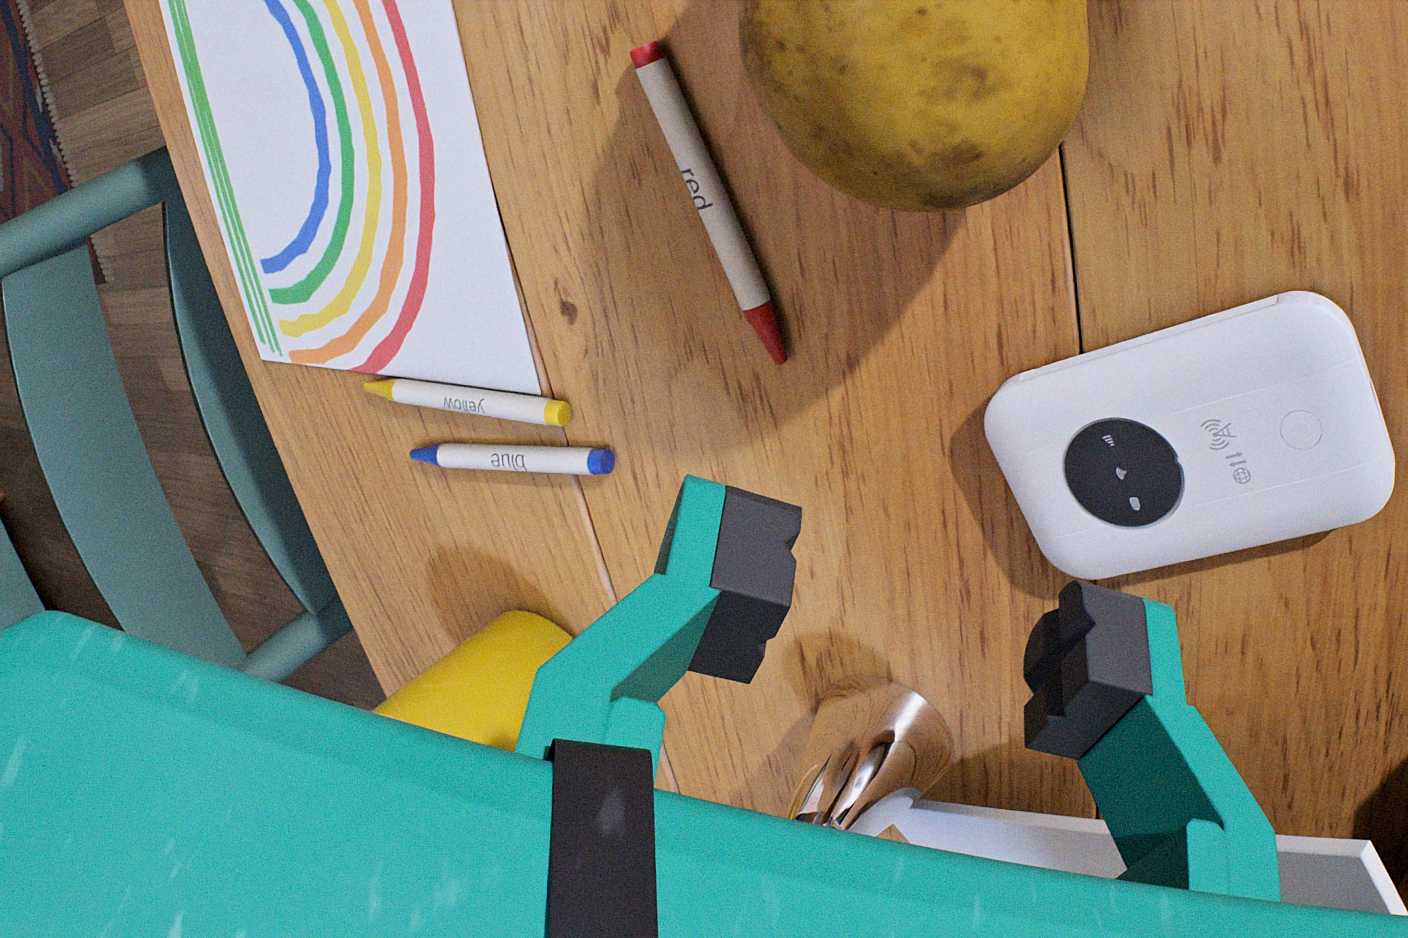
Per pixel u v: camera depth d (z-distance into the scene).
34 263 0.571
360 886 0.089
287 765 0.094
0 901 0.078
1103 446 0.266
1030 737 0.146
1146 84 0.227
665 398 0.347
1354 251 0.221
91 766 0.088
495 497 0.413
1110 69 0.229
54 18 1.626
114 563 0.676
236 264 0.420
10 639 0.093
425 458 0.411
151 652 0.097
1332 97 0.206
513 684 0.405
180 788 0.089
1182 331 0.245
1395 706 0.271
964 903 0.101
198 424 2.013
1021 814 0.320
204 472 2.096
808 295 0.302
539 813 0.097
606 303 0.338
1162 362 0.248
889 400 0.307
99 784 0.087
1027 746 0.146
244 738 0.094
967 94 0.184
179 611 0.721
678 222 0.310
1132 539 0.275
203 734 0.093
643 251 0.321
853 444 0.321
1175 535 0.268
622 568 0.398
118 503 0.675
